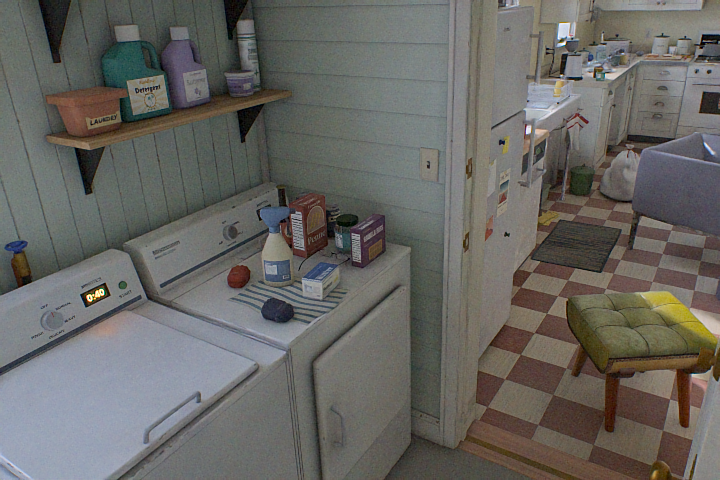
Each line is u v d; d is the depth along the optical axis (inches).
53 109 63.08
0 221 60.61
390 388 79.68
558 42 229.45
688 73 235.90
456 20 67.65
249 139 89.85
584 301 100.31
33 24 59.65
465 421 93.52
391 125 78.45
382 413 79.02
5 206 60.75
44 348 58.49
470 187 76.68
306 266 75.13
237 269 71.21
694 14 249.09
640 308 98.11
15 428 47.50
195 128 80.35
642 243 161.78
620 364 88.95
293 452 62.23
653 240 163.34
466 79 69.60
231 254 78.93
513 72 97.55
